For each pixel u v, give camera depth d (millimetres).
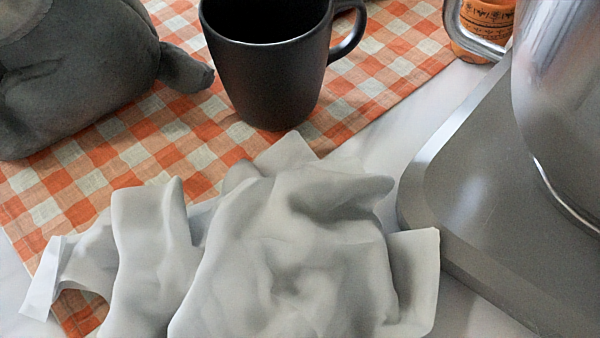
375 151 379
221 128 395
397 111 401
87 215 352
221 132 393
